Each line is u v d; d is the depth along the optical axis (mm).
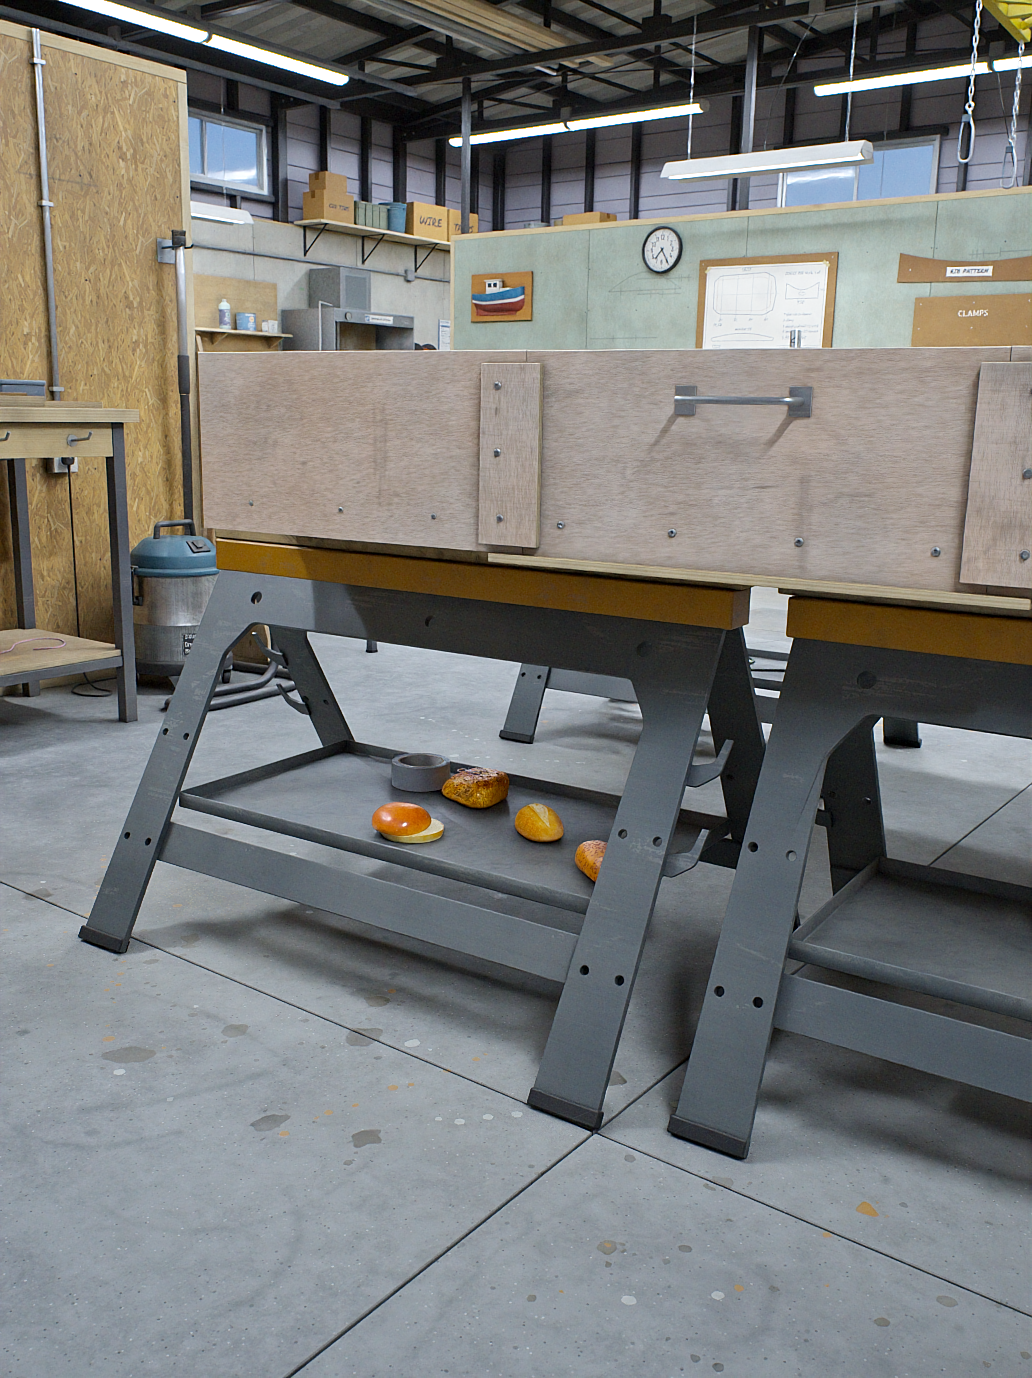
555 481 1712
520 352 1704
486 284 9272
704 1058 1634
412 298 11920
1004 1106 1716
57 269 3909
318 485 1921
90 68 3899
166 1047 1829
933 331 7442
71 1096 1696
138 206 4106
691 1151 1597
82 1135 1606
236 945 2179
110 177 4009
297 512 1952
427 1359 1239
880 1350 1263
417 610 2070
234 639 2250
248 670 4393
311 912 2328
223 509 2029
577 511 1703
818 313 7850
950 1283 1369
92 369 4059
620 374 1635
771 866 1660
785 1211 1482
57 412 3318
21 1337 1258
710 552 1616
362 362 1839
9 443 3257
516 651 1947
